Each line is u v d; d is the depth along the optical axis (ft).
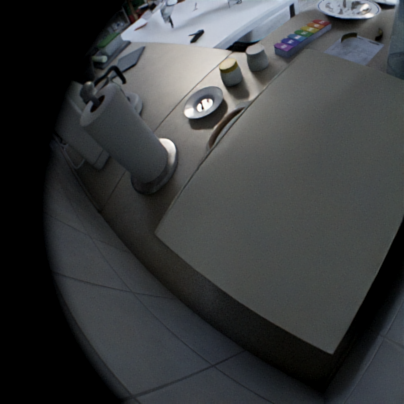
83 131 1.278
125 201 1.541
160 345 0.639
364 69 1.214
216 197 0.946
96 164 1.554
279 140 1.040
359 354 0.935
